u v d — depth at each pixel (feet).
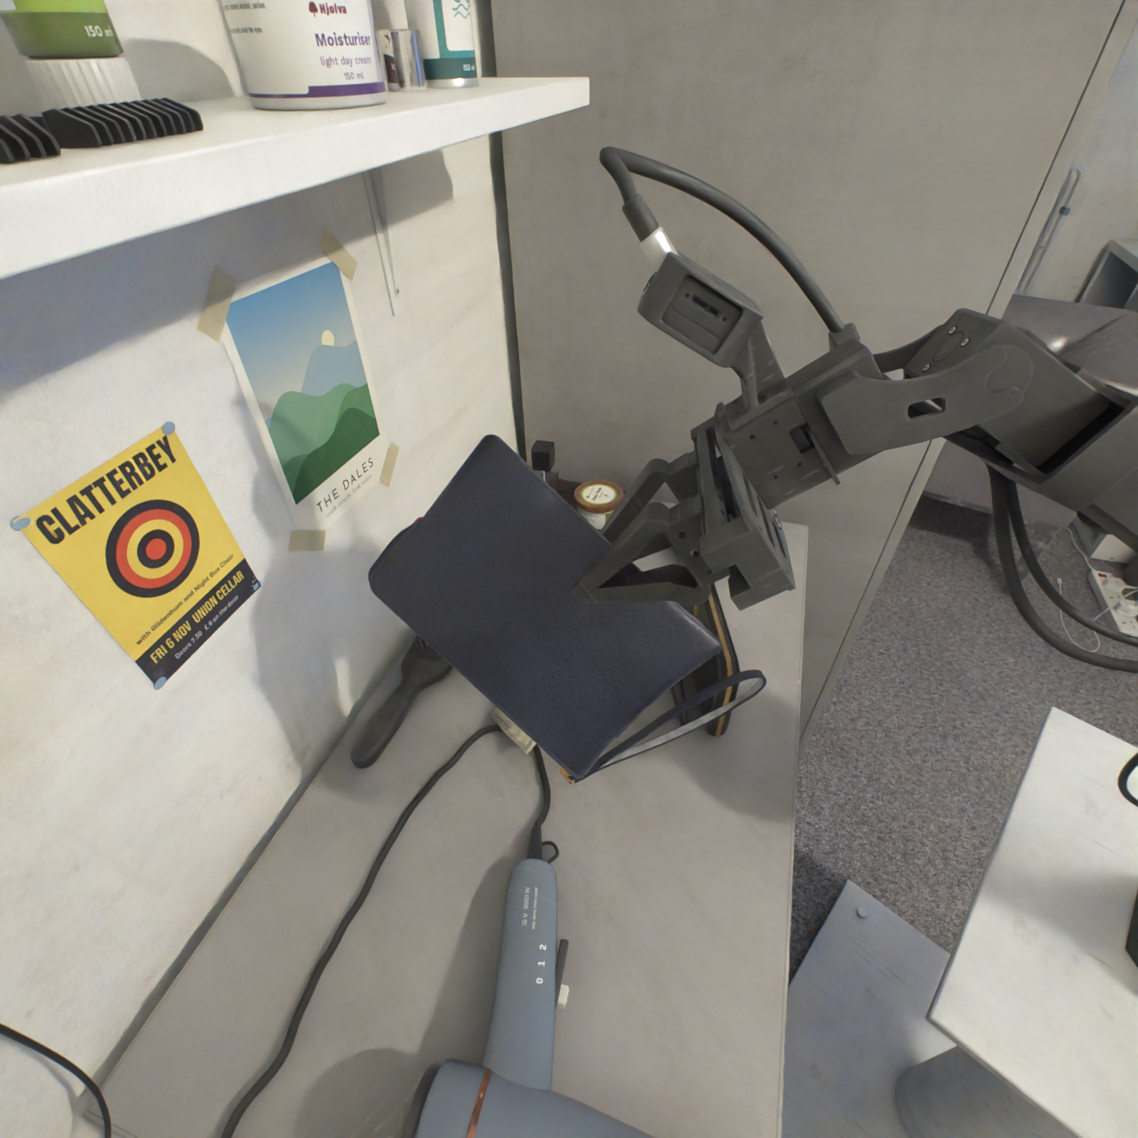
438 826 1.735
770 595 0.809
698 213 2.157
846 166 1.942
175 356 1.219
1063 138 1.753
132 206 0.562
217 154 0.633
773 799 1.781
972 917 1.846
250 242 1.336
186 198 0.610
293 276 1.470
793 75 1.840
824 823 4.629
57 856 1.187
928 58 1.727
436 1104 1.091
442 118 1.004
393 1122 1.262
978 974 1.734
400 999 1.423
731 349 0.806
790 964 3.932
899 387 0.790
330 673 1.943
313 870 1.649
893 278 2.101
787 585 0.795
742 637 2.261
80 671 1.158
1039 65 1.669
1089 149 7.438
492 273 2.484
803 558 2.596
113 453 1.137
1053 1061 1.586
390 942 1.514
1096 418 0.824
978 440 0.986
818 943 3.980
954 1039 1.637
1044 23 1.617
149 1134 1.254
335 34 0.899
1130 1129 1.486
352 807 1.783
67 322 1.020
